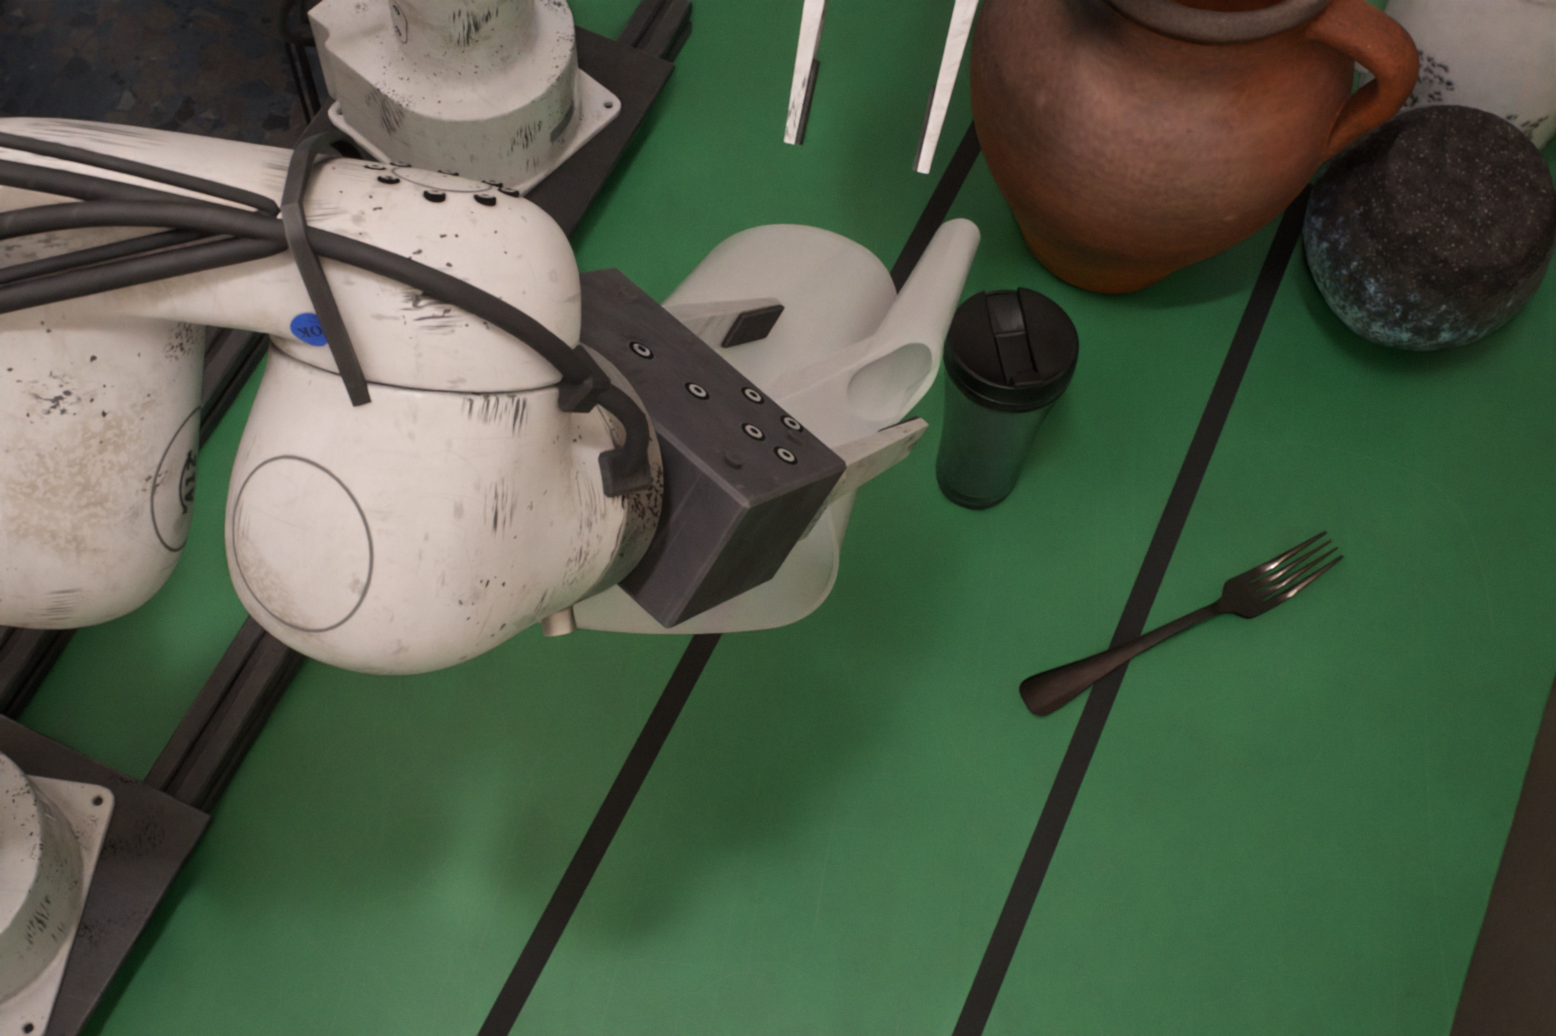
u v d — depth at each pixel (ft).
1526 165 3.437
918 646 3.504
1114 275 3.669
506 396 1.491
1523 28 3.517
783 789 3.375
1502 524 3.663
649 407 1.808
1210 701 3.480
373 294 1.436
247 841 3.295
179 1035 3.149
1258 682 3.500
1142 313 3.840
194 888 3.256
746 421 1.894
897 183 3.955
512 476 1.512
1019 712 3.456
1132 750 3.433
